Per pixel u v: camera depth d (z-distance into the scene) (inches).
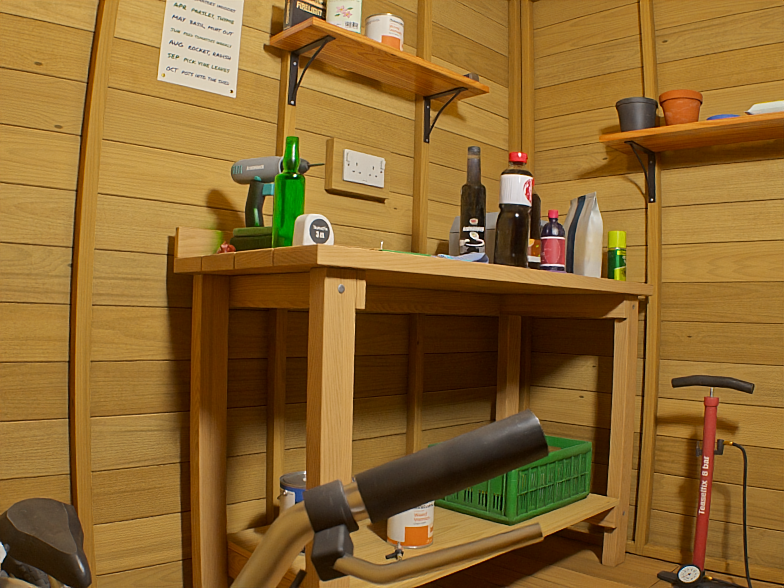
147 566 56.42
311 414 45.20
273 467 64.76
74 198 52.03
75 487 51.07
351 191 71.62
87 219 51.60
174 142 58.43
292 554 14.07
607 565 75.56
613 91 84.93
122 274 55.24
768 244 70.59
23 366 49.16
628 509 76.89
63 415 51.48
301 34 61.10
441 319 83.91
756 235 71.64
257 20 64.20
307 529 13.90
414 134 80.20
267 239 54.40
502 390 87.64
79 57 51.62
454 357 85.72
